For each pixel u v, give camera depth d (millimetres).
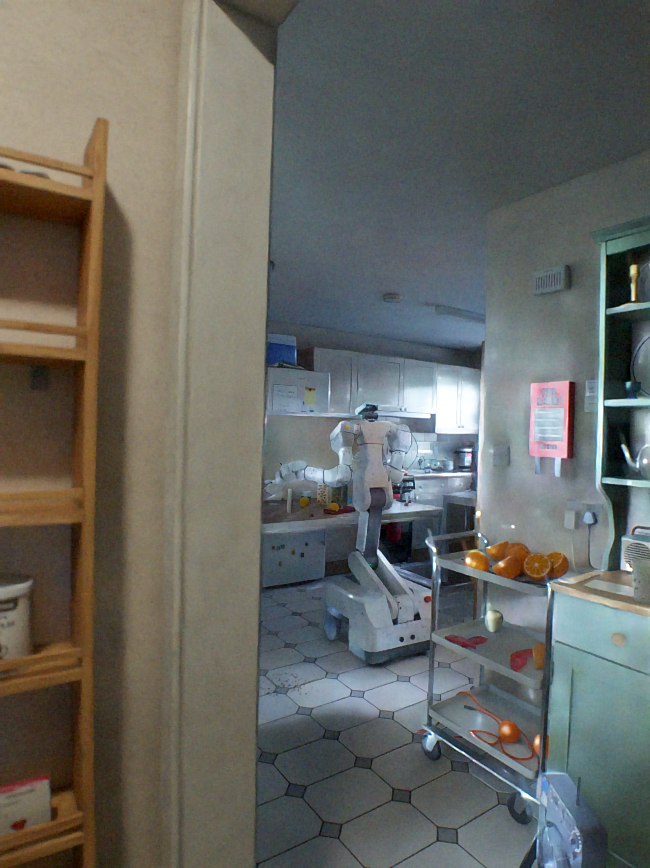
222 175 780
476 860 1567
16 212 700
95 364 670
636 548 1693
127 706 810
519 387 2237
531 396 2134
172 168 833
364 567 3207
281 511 3518
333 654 3078
